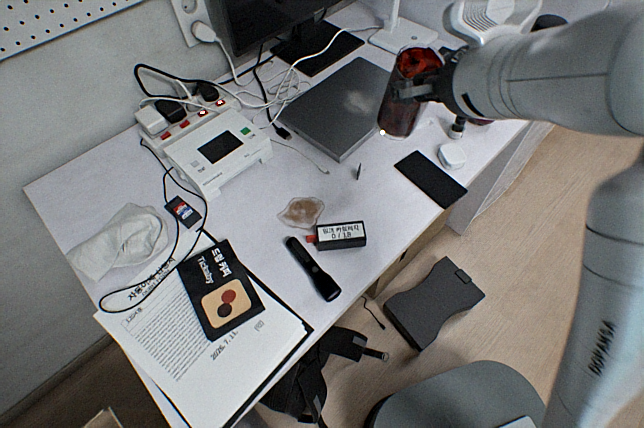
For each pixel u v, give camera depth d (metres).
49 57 0.657
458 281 1.279
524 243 1.481
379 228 0.680
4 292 0.878
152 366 0.548
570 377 0.244
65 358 1.184
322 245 0.634
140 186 0.752
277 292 0.615
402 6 1.048
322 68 0.941
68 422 1.164
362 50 1.002
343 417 1.152
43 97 0.688
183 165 0.696
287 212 0.706
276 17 0.828
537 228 1.519
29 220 0.814
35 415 1.178
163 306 0.600
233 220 0.699
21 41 0.597
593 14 0.195
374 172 0.757
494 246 1.477
